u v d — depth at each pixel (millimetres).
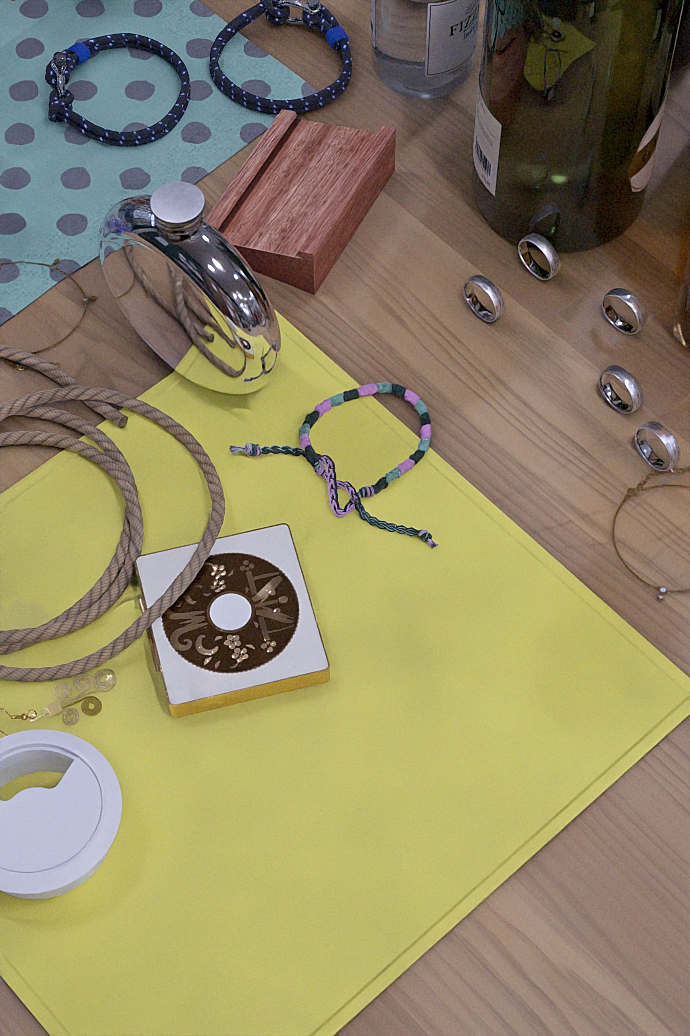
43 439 877
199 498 865
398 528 853
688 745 801
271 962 750
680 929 759
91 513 861
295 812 784
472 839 777
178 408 891
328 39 1007
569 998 744
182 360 877
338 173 941
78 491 867
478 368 905
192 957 752
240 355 835
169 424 879
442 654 822
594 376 902
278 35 1022
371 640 826
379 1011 742
